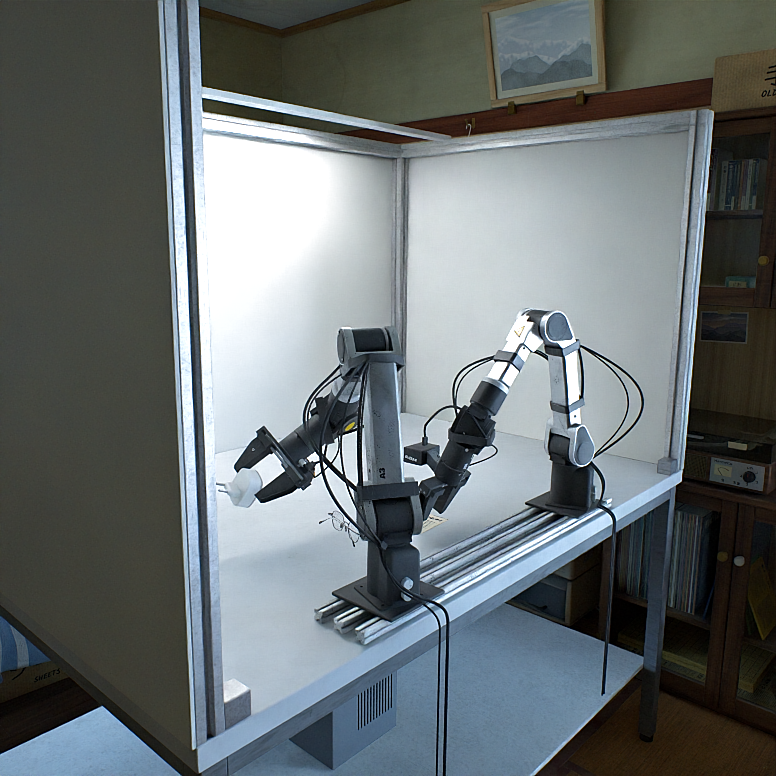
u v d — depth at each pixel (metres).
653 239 1.884
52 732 1.703
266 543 1.406
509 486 1.759
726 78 1.998
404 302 2.469
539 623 2.222
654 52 2.402
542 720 1.763
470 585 1.237
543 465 1.934
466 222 2.272
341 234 2.266
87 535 0.939
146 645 0.866
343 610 1.135
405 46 3.100
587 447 1.519
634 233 1.916
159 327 0.753
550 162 2.052
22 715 2.124
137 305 0.778
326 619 1.109
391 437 1.129
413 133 2.135
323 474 1.020
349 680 1.013
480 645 2.095
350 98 3.355
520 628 2.191
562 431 1.530
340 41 3.352
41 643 1.145
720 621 2.089
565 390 1.493
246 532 1.460
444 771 1.137
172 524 0.787
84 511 0.935
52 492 0.997
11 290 1.003
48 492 1.007
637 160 1.885
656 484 1.786
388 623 1.081
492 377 1.420
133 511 0.844
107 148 0.778
